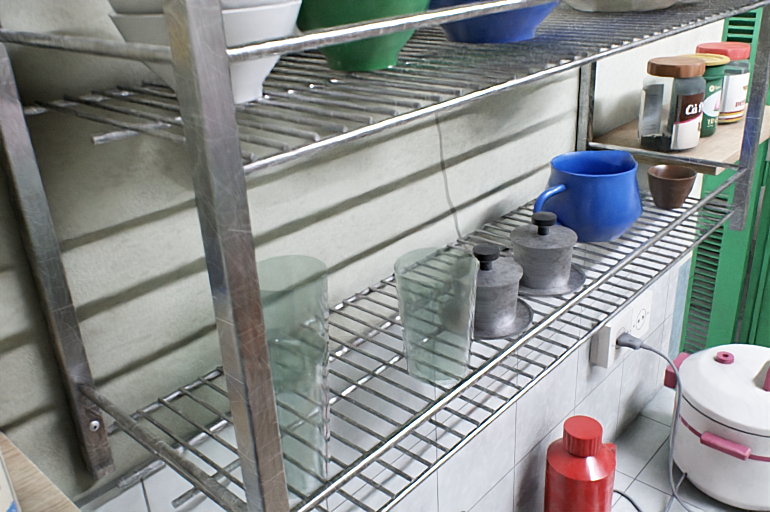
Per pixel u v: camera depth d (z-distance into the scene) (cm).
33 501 44.0
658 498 135.9
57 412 54.9
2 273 49.3
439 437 96.9
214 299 33.7
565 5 87.6
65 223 51.8
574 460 112.8
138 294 57.8
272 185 65.5
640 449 148.8
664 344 161.1
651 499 135.8
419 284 77.9
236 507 41.6
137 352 59.0
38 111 47.4
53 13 47.8
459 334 67.0
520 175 98.1
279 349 71.3
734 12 75.1
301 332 73.1
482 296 66.0
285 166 66.1
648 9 76.5
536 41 60.9
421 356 88.9
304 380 73.8
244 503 41.7
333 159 70.6
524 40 61.6
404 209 80.8
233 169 31.1
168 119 40.3
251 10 38.6
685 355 143.9
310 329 70.0
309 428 76.2
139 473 57.4
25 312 51.2
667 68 98.4
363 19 47.6
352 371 79.4
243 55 30.6
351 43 49.3
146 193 56.1
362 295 75.7
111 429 57.5
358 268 77.3
